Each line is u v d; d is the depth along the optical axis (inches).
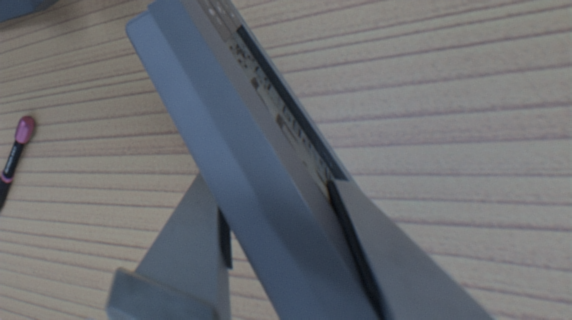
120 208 7.87
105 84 8.26
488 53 4.74
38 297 9.14
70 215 8.67
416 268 2.68
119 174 7.93
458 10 4.93
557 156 4.36
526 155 4.51
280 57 6.18
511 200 4.56
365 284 2.82
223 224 3.68
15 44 10.11
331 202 3.72
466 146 4.82
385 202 5.28
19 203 9.71
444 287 2.52
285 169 3.06
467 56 4.85
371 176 5.39
